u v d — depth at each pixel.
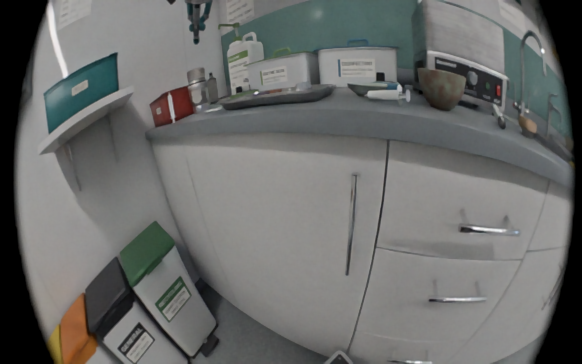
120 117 0.505
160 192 0.755
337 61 0.537
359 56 0.496
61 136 0.159
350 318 0.415
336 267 0.366
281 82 0.655
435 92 0.217
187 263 0.924
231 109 0.405
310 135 0.288
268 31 0.844
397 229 0.269
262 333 0.792
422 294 0.283
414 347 0.349
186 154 0.502
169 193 0.720
